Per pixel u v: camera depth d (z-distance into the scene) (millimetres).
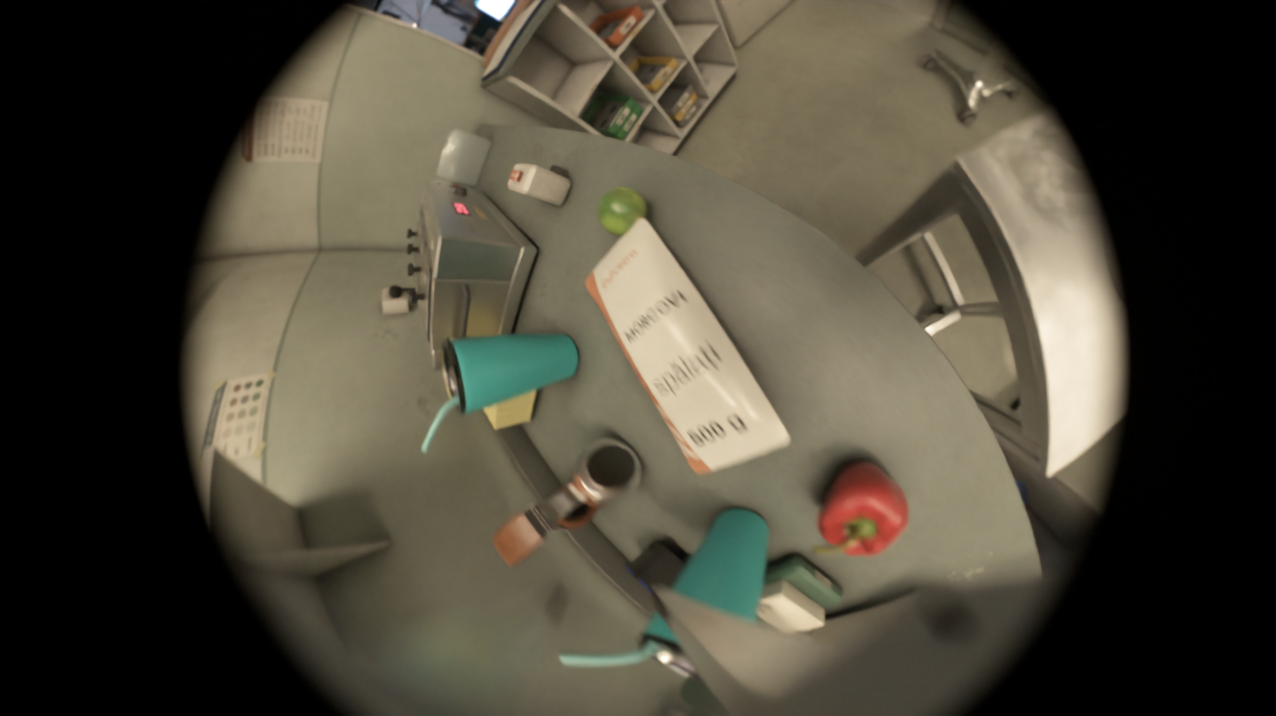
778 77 606
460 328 319
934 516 114
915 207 161
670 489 289
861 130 521
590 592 307
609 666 202
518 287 362
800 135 680
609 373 307
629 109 643
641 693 172
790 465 203
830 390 175
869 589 151
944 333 543
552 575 300
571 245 307
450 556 225
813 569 182
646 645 106
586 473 239
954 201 97
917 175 452
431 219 244
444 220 233
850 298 153
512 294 363
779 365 197
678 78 681
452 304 281
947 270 428
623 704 147
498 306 356
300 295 214
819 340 174
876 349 147
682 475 275
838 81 466
